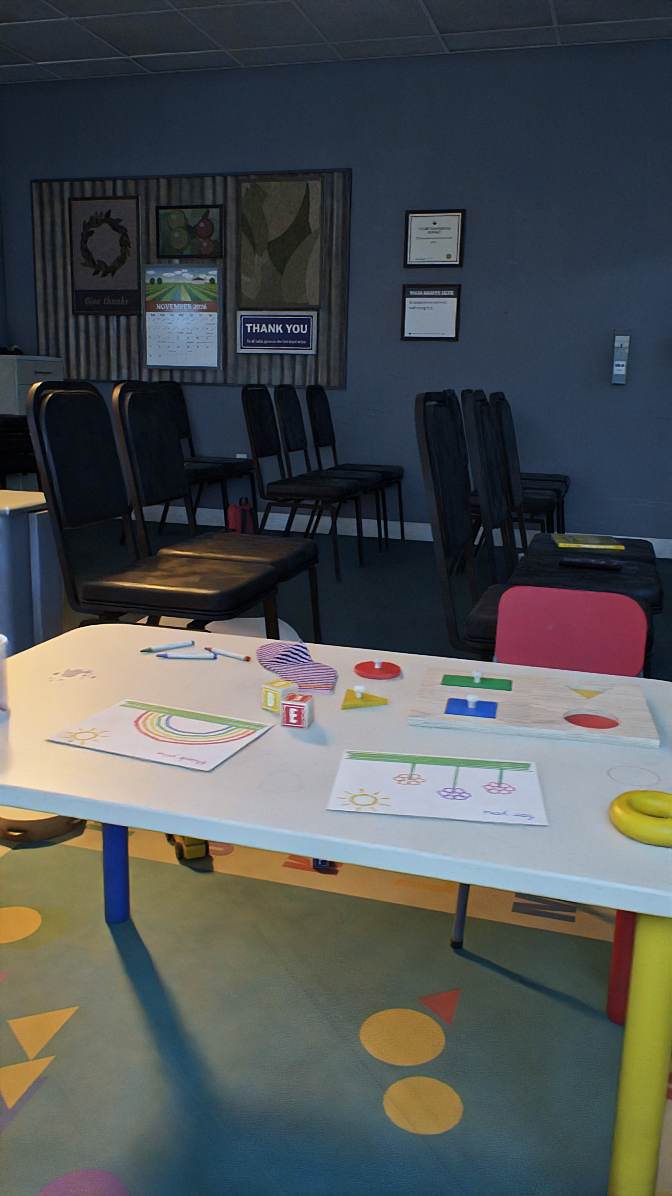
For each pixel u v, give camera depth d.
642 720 1.190
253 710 1.223
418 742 1.129
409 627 3.777
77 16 4.922
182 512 6.319
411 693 1.307
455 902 1.763
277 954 1.588
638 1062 0.899
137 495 2.738
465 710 1.206
